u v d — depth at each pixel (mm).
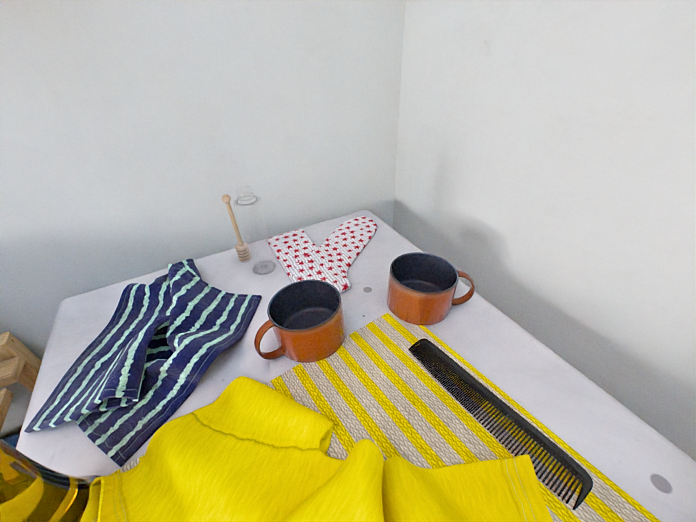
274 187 566
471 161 488
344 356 342
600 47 306
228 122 476
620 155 319
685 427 346
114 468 267
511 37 376
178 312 356
